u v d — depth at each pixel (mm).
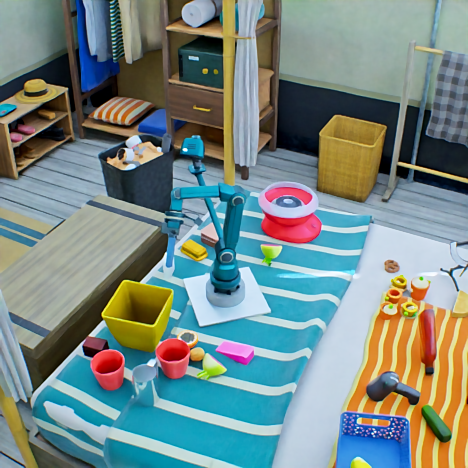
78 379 1912
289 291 2277
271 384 1903
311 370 1961
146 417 1792
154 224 2827
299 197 2611
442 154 3883
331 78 3968
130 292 2093
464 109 3401
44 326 2263
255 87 2649
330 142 3676
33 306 2354
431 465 1643
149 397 1799
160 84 4546
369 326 2124
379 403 1839
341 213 2712
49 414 1823
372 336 2082
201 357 1969
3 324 1535
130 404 1832
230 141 2843
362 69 3822
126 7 3705
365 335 2091
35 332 2232
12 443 2319
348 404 1837
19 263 2579
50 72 4541
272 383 1906
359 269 2394
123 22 3786
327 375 1942
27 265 2569
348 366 1973
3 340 1549
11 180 4044
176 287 2297
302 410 1825
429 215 3710
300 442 1726
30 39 4231
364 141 3929
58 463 1920
